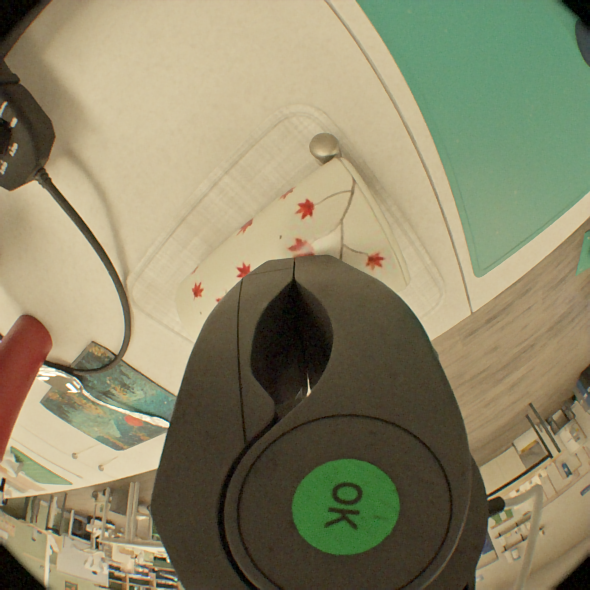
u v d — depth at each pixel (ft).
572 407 11.152
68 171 0.503
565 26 0.335
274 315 0.299
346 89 0.524
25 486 1.965
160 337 0.826
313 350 0.361
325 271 0.340
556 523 7.464
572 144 0.616
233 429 0.171
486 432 9.111
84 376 0.868
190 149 0.551
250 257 0.489
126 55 0.390
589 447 9.025
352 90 0.526
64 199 0.461
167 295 0.737
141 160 0.540
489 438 9.851
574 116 0.551
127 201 0.585
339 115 0.558
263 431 0.174
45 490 1.924
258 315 0.264
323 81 0.509
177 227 0.638
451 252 0.813
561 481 9.109
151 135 0.514
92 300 0.712
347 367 0.204
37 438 1.155
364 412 0.173
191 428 0.172
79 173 0.514
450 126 0.586
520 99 0.535
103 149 0.501
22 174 0.368
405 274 0.463
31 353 0.624
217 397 0.192
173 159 0.556
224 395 0.194
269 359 0.294
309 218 0.444
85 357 0.817
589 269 4.779
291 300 0.337
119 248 0.646
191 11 0.365
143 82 0.440
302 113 0.538
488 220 0.759
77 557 9.441
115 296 0.720
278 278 0.335
